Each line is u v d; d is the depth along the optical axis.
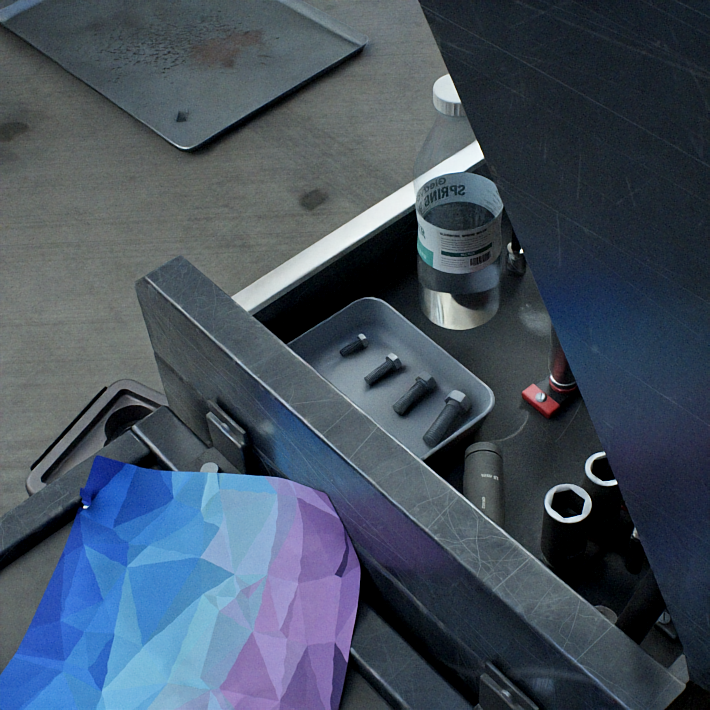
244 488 0.781
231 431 0.780
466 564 0.609
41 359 2.253
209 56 2.888
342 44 2.885
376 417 0.866
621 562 0.774
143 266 2.407
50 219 2.526
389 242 0.932
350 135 2.646
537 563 0.606
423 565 0.653
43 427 2.140
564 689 0.592
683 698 0.576
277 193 2.530
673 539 0.502
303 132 2.665
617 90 0.381
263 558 0.759
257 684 0.712
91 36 2.991
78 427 1.977
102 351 2.256
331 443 0.667
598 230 0.428
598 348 0.469
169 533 0.790
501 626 0.612
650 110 0.374
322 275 0.896
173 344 0.794
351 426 0.674
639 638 0.598
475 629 0.644
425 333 0.922
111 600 0.759
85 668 0.727
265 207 2.502
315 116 2.702
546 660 0.590
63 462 1.951
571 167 0.421
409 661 0.704
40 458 1.939
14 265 2.437
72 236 2.484
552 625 0.582
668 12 0.345
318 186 2.536
